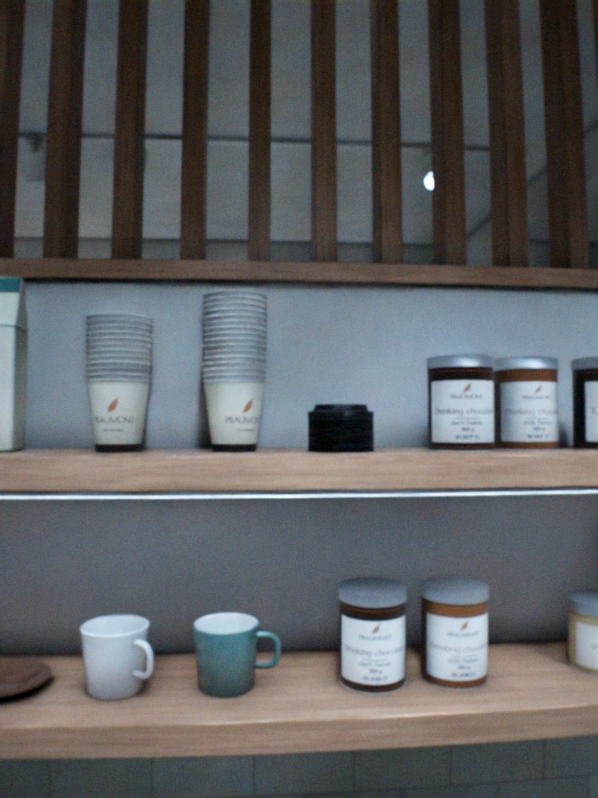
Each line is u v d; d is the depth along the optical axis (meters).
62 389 0.884
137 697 0.729
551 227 1.039
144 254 3.711
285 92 2.061
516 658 0.849
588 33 1.711
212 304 0.764
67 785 0.857
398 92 0.967
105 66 1.892
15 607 0.866
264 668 0.822
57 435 0.881
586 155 2.322
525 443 0.792
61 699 0.719
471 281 0.926
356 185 2.890
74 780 0.858
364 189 2.940
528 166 2.652
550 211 1.042
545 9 1.042
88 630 0.762
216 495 0.708
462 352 0.932
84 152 2.511
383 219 0.957
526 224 0.975
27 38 1.736
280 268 0.904
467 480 0.701
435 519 0.919
